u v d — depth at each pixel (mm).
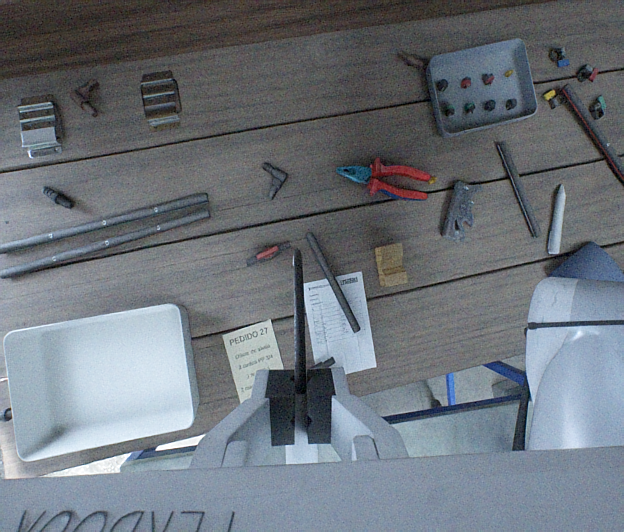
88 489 54
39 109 528
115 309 540
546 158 615
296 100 572
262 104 566
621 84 631
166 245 549
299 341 102
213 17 492
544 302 280
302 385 100
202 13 480
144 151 547
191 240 553
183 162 553
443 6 570
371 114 584
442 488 54
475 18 605
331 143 577
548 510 51
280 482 55
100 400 533
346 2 517
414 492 53
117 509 50
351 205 581
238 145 562
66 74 537
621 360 235
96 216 539
